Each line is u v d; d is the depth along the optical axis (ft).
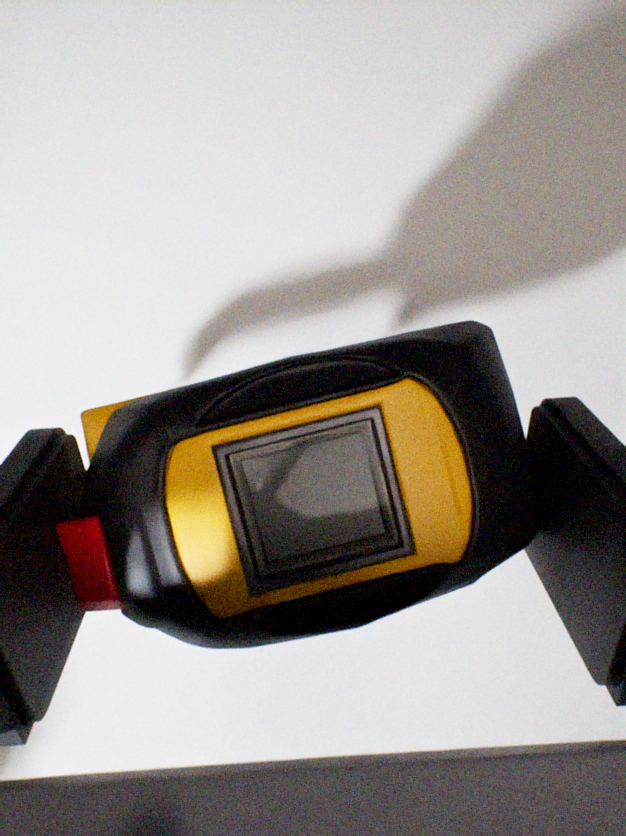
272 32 0.807
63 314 0.716
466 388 0.273
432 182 0.759
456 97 0.787
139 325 0.714
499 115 0.782
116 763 0.611
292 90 0.787
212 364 0.704
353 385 0.274
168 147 0.767
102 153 0.764
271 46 0.802
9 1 0.814
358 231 0.744
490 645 0.639
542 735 0.620
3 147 0.765
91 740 0.615
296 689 0.628
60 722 0.619
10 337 0.709
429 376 0.268
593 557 0.269
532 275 0.733
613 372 0.707
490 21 0.814
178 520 0.273
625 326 0.719
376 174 0.761
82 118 0.775
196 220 0.745
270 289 0.726
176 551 0.277
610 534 0.252
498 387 0.289
